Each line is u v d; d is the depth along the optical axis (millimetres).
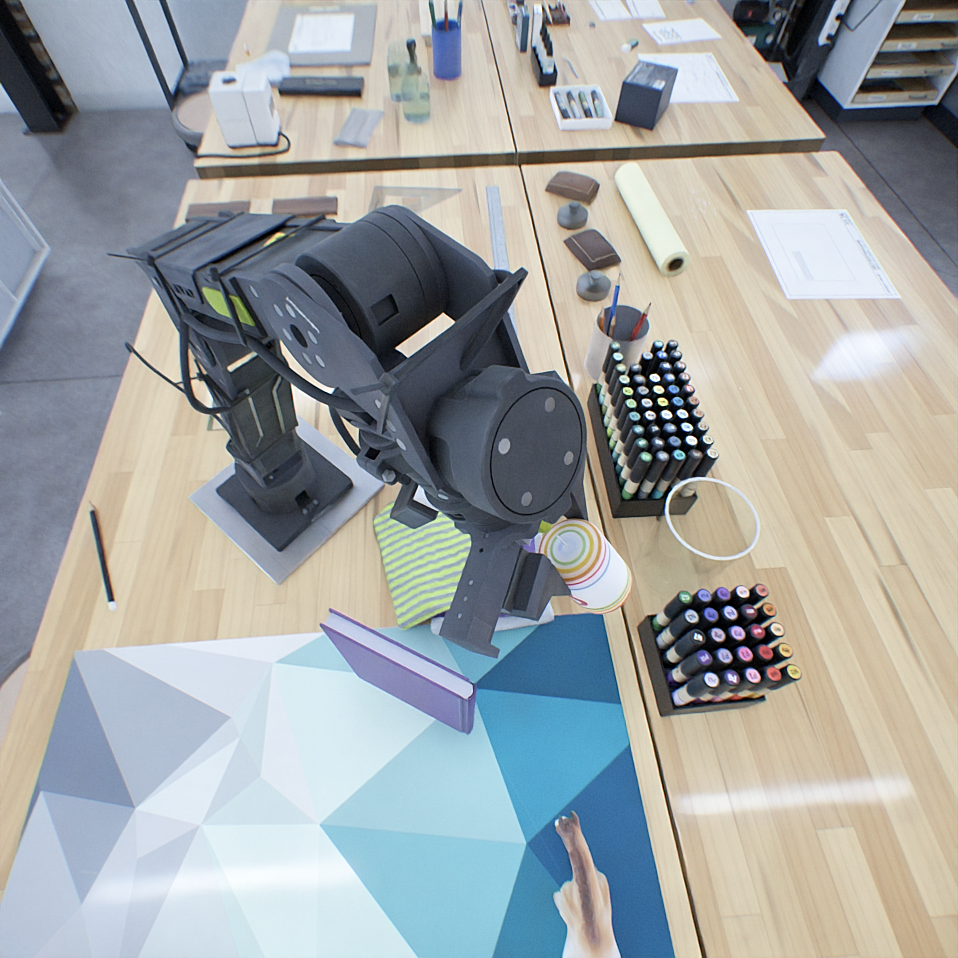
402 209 246
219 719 654
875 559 762
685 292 1052
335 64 1550
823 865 580
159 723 652
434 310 258
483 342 237
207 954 541
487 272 231
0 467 1999
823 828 597
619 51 1602
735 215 1181
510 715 656
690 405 729
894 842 590
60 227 2755
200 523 794
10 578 1774
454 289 253
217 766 628
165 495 819
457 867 578
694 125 1380
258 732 646
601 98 1422
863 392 920
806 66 2969
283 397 563
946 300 1038
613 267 1092
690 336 990
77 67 3197
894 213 2796
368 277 229
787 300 1040
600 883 482
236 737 644
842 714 657
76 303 2460
